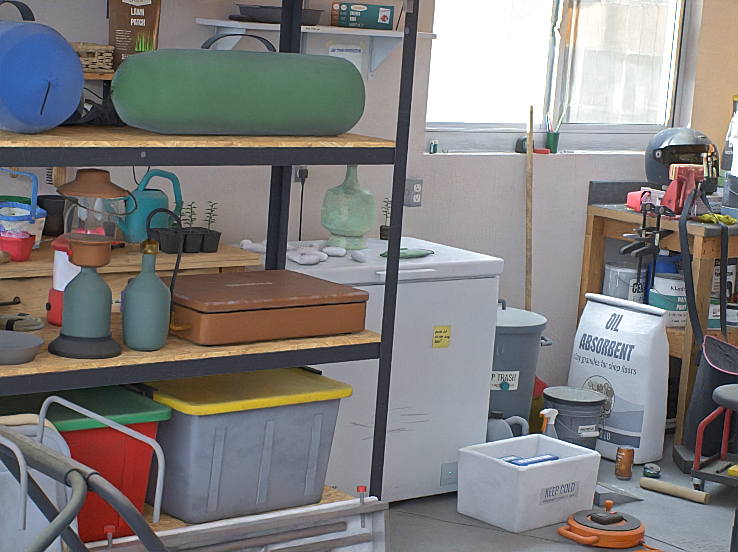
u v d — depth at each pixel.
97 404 3.600
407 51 3.780
